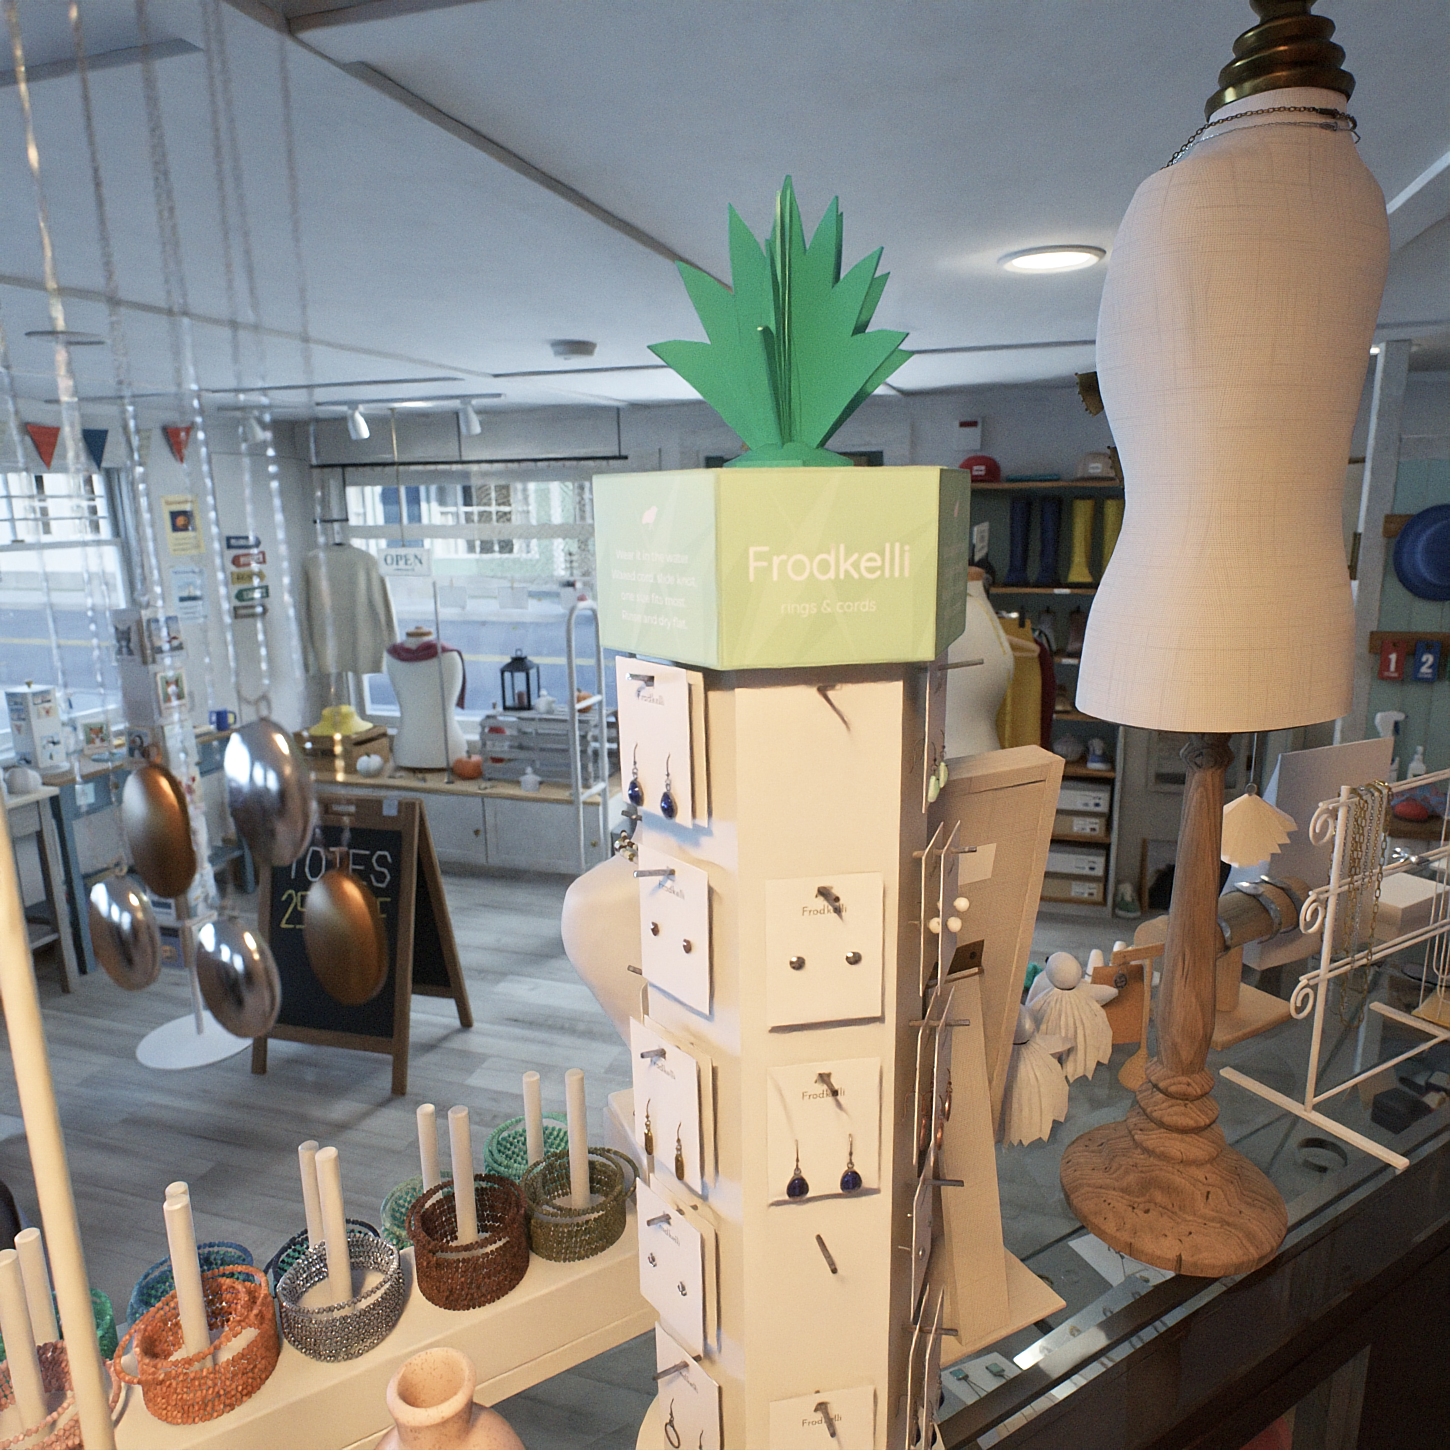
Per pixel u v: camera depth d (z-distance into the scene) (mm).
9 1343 503
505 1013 3700
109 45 957
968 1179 647
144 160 1279
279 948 3318
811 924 424
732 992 440
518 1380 618
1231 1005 1032
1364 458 3287
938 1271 707
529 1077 727
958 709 2887
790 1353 479
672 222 1609
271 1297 575
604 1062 3369
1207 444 606
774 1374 480
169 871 268
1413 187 1453
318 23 900
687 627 402
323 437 5500
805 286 430
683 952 448
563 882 4920
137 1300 616
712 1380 483
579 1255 638
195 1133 3024
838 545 387
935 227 1665
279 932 3319
